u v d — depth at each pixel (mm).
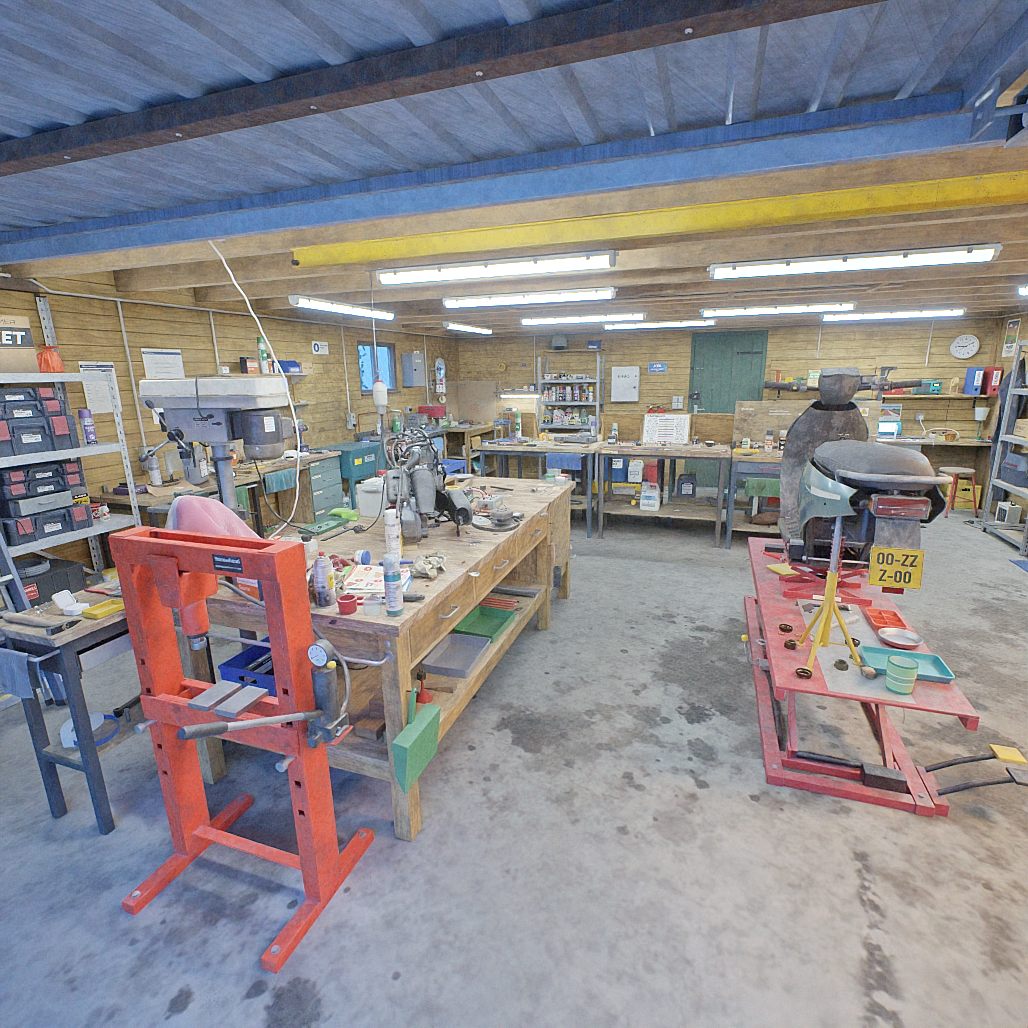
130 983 1516
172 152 961
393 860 1885
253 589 1910
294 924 1630
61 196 1197
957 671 2983
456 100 803
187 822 1857
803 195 1807
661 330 7345
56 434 2929
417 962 1558
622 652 3243
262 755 2417
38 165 910
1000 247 2580
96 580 3466
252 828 2028
